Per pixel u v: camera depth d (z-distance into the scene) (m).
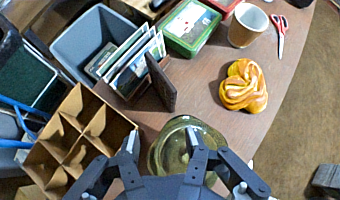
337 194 0.833
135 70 0.381
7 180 1.000
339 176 0.831
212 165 0.135
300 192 1.066
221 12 0.488
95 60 1.169
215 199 0.090
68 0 1.325
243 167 0.112
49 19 1.260
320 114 1.258
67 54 0.985
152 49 0.388
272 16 0.531
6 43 0.493
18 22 0.922
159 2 0.769
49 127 0.320
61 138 0.386
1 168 0.592
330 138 1.195
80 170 0.331
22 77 0.697
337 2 1.672
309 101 1.289
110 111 0.374
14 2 0.994
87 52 1.132
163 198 0.094
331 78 1.374
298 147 1.173
